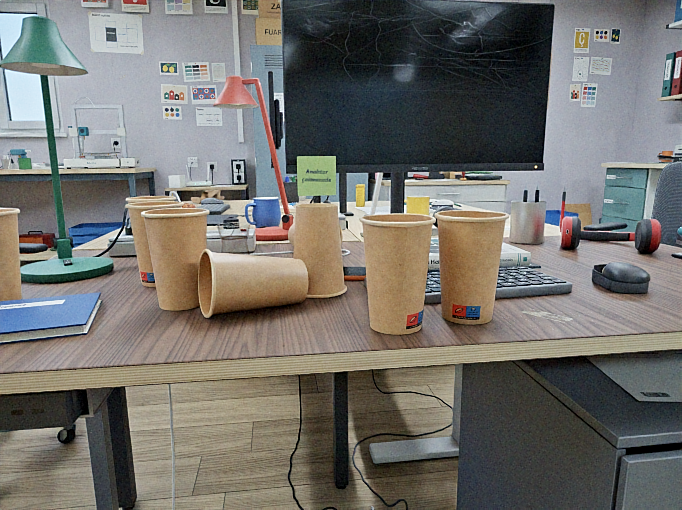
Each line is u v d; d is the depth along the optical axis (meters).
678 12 3.676
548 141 4.479
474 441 1.099
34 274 0.817
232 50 3.958
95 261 0.898
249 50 3.975
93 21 3.779
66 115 3.887
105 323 0.614
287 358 0.510
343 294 0.736
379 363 0.526
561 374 0.810
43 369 0.479
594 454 0.675
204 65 3.950
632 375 0.801
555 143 4.492
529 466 0.856
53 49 0.714
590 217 4.634
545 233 1.450
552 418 0.777
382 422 1.757
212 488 1.411
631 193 3.768
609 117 4.513
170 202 0.834
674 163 2.037
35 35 0.711
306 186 0.945
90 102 3.891
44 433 1.706
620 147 4.587
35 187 3.962
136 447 1.618
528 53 0.957
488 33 0.939
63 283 0.820
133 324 0.609
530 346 0.547
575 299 0.699
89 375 0.485
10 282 0.699
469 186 3.696
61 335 0.566
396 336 0.559
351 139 0.944
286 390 2.010
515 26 0.943
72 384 0.484
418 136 0.960
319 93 0.918
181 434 1.692
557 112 4.435
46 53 0.705
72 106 3.573
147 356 0.508
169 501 1.359
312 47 0.900
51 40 0.720
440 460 1.532
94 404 0.549
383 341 0.544
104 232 3.675
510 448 0.925
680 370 0.818
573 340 0.553
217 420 1.782
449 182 3.657
